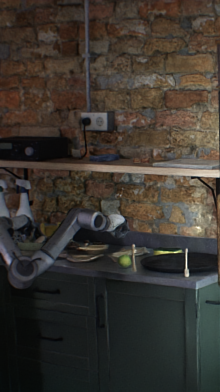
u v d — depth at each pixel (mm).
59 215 5105
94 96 4888
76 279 4396
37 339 4575
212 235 4658
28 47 5065
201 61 4556
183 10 4571
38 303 4530
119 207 4912
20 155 4810
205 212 4671
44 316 4523
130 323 4288
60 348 4511
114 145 4875
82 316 4409
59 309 4471
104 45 4817
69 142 5027
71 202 5059
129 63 4759
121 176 4867
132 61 4761
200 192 4660
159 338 4222
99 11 4809
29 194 5199
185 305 4122
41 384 4605
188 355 4150
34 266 3863
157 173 4406
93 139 4926
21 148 4800
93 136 4927
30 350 4598
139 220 4868
